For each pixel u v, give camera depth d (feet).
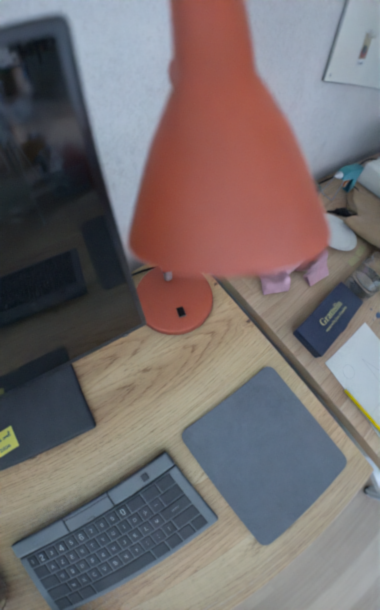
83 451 0.935
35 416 0.971
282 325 1.323
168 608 0.529
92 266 0.526
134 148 0.929
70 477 0.860
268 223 0.260
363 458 0.879
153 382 1.143
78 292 0.567
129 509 0.769
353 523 2.040
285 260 0.269
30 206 0.332
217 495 0.841
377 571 1.528
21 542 0.618
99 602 0.526
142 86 0.732
